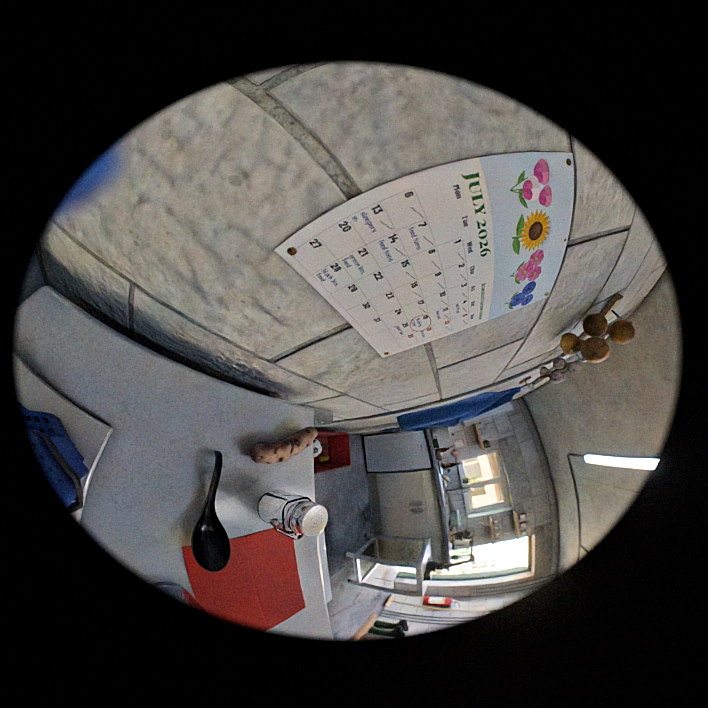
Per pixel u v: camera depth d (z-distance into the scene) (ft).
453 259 0.357
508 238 0.268
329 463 4.079
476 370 1.121
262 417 0.756
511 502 2.701
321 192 0.220
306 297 0.470
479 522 2.770
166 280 0.314
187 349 0.631
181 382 0.478
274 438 0.748
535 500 2.080
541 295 0.432
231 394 0.666
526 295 0.444
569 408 2.123
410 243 0.327
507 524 2.055
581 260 0.229
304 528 0.315
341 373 0.943
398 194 0.221
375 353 0.776
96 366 0.188
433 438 5.348
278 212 0.247
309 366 0.846
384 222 0.282
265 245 0.312
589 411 1.389
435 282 0.431
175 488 0.250
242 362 0.772
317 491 3.233
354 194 0.233
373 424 4.281
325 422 1.688
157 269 0.273
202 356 0.696
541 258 0.290
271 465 0.639
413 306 0.518
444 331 0.645
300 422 0.965
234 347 0.655
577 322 0.593
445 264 0.374
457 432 5.868
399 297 0.483
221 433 0.532
